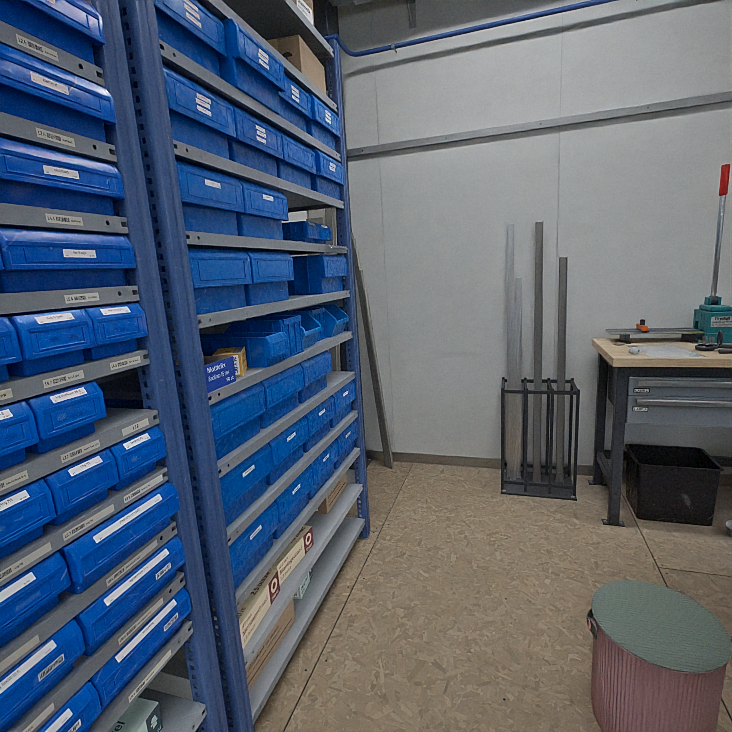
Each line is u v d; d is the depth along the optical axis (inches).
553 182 95.44
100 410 29.84
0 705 24.01
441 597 69.91
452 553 80.45
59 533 27.43
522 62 92.53
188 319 38.03
